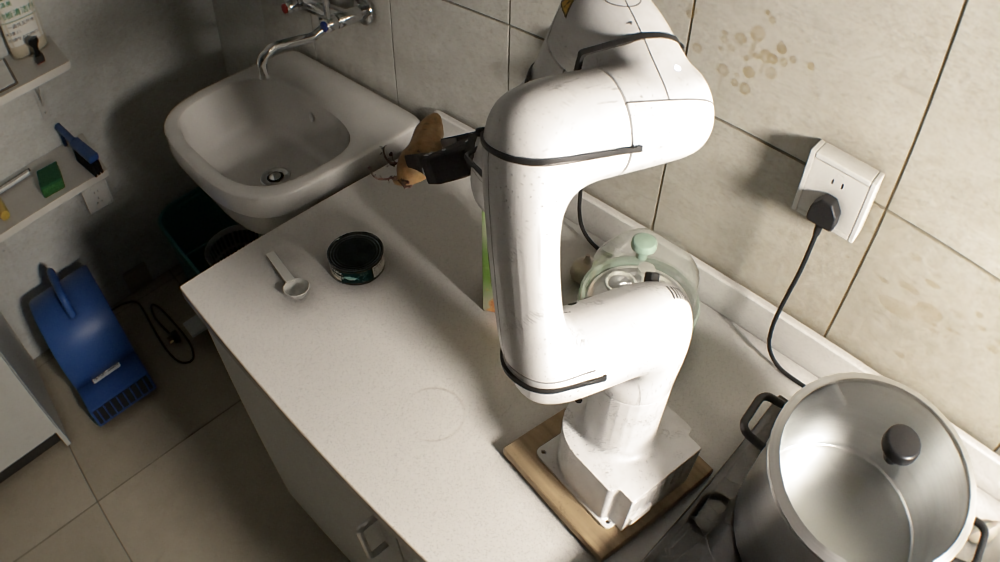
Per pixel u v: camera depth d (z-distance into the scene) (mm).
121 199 1855
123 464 1605
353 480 769
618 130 441
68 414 1700
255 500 1569
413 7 1123
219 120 1412
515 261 476
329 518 1209
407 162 879
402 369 887
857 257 761
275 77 1400
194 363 1862
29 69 1268
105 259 1908
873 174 673
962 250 644
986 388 692
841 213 712
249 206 1118
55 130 1564
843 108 677
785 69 706
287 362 889
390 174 1180
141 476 1586
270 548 1480
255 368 880
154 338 1921
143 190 1904
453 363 895
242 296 972
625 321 557
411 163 868
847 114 677
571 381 540
